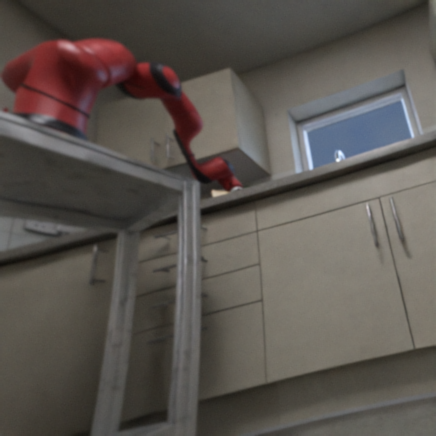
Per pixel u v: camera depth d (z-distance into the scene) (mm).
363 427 734
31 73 794
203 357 987
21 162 715
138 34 1884
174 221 1173
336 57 2048
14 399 1077
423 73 1862
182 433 666
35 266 1232
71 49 816
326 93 1980
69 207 893
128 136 1753
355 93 1999
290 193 1108
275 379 917
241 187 1505
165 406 965
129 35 1883
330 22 1988
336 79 1995
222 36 1953
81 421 1007
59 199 853
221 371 961
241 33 1954
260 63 2149
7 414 1065
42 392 1065
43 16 1762
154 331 1051
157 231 1176
